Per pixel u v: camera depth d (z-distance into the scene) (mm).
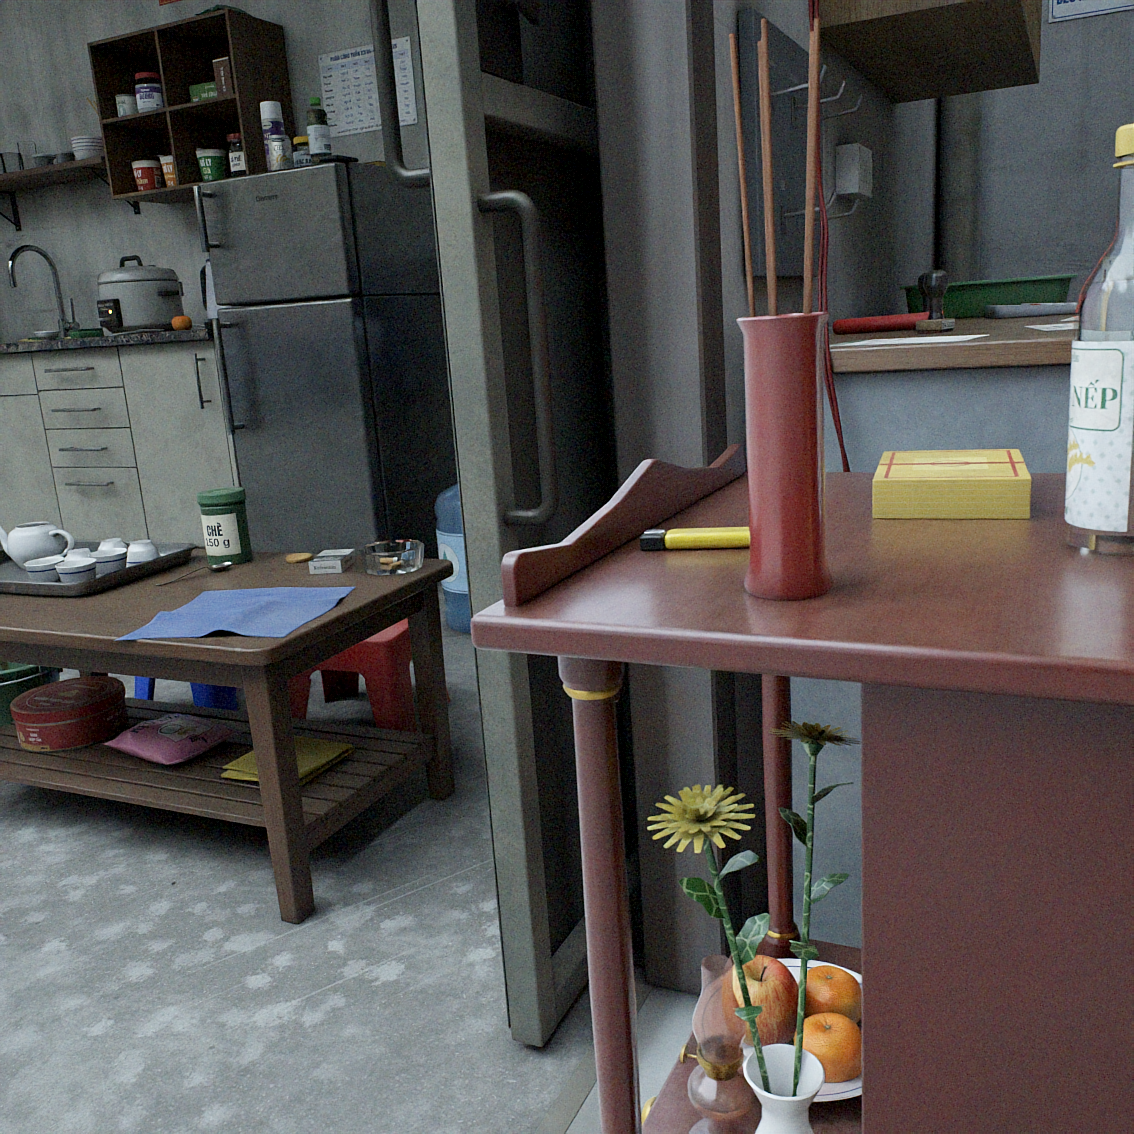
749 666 546
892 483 789
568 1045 1203
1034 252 2691
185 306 3944
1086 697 479
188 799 1615
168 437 3378
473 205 972
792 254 1320
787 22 1333
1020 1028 555
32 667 2141
